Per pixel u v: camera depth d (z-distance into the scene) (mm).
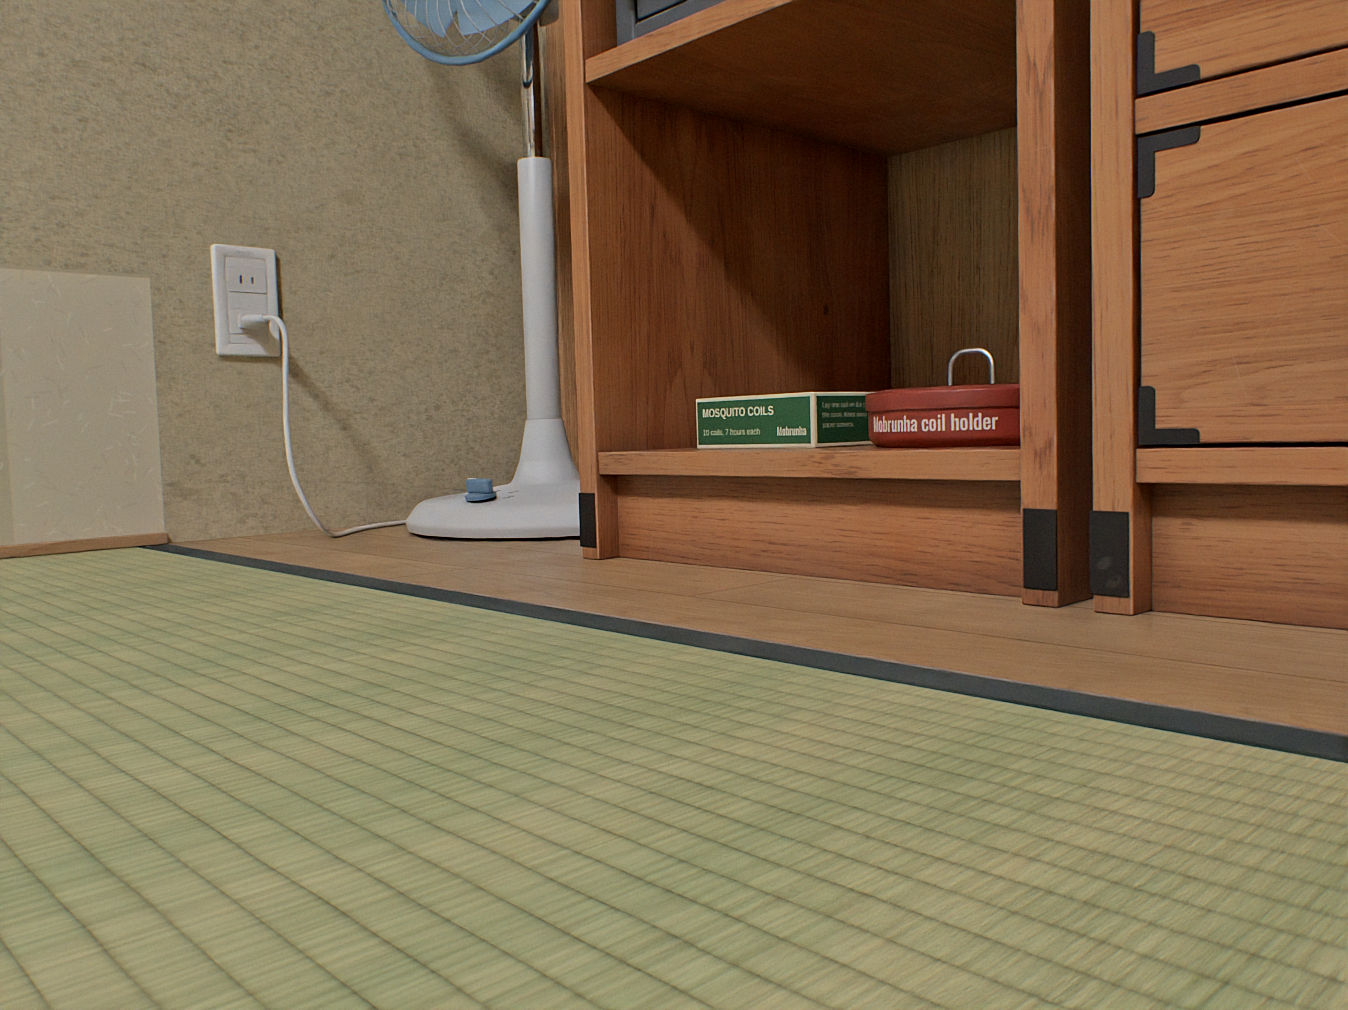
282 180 1240
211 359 1191
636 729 388
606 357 895
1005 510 648
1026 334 607
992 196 1063
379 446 1331
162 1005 207
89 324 1107
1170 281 552
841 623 579
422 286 1365
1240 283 528
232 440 1209
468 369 1414
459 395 1406
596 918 238
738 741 369
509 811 308
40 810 320
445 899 250
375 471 1328
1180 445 599
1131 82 557
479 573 832
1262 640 504
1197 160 539
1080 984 205
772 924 233
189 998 209
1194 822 284
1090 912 234
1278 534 540
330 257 1281
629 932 231
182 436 1172
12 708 447
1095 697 411
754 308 1015
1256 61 517
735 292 997
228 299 1195
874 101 945
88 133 1102
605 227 891
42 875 272
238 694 460
